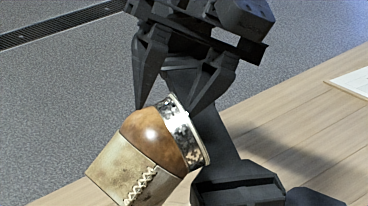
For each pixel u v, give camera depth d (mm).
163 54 945
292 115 1579
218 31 4245
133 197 949
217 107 3567
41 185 3029
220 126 1160
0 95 3595
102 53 3982
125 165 953
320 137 1513
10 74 3765
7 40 4075
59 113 3479
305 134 1521
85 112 3493
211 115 1176
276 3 4589
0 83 3688
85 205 1313
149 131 948
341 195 1359
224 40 4154
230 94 3671
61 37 4120
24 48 3999
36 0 4510
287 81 1699
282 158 1449
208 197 1050
